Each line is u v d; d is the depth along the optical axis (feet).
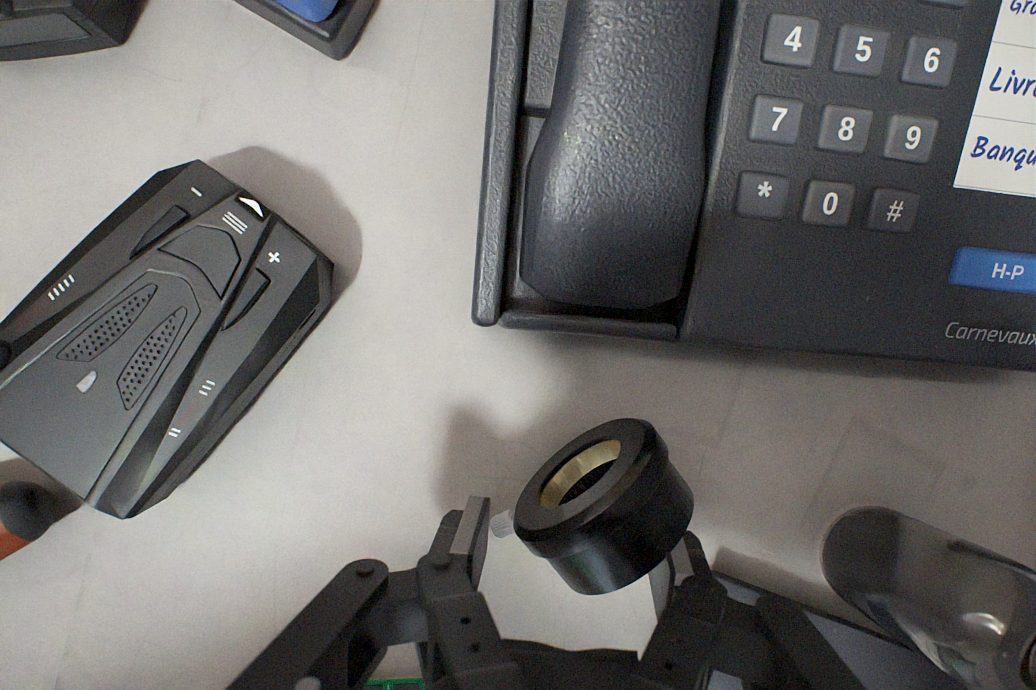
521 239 0.638
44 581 0.684
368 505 0.725
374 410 0.720
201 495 0.701
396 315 0.718
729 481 0.780
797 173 0.626
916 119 0.615
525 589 0.753
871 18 0.593
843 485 0.800
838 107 0.604
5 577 0.679
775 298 0.659
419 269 0.719
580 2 0.507
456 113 0.716
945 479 0.818
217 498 0.703
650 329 0.661
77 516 0.685
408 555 0.733
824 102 0.610
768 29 0.580
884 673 0.767
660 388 0.763
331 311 0.709
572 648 0.765
